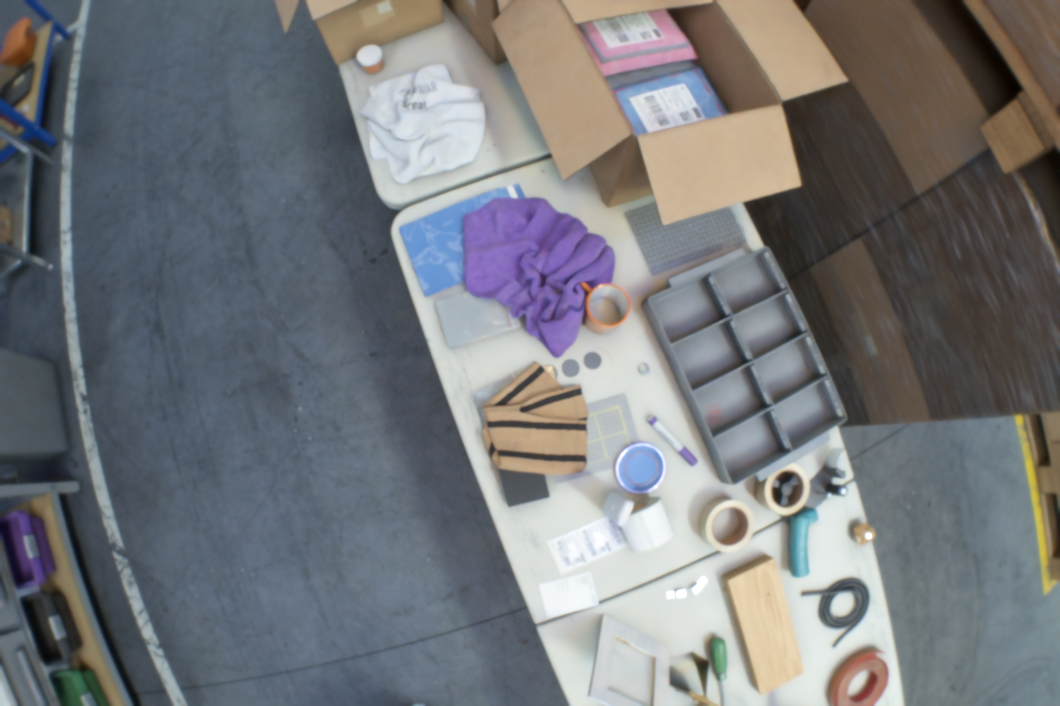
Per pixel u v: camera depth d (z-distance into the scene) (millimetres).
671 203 822
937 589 1598
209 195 1898
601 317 1032
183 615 1634
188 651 1609
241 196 1892
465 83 1129
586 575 959
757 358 969
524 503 954
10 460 1448
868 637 916
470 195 1083
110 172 1939
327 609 1645
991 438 1690
